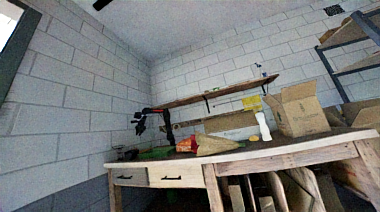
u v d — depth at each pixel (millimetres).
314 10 1256
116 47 1303
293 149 479
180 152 839
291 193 653
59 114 660
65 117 689
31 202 461
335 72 988
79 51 868
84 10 960
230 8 1271
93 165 780
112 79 1157
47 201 503
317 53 1140
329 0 1213
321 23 1197
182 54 1795
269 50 1354
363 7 1074
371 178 384
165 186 659
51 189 528
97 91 966
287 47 1287
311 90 573
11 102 476
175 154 806
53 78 663
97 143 858
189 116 1518
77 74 824
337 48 1088
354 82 976
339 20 1132
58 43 721
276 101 678
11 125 462
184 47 1813
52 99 639
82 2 895
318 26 1204
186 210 980
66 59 761
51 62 665
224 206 946
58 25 734
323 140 444
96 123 892
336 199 485
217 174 596
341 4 1156
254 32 1471
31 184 472
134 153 845
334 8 1161
